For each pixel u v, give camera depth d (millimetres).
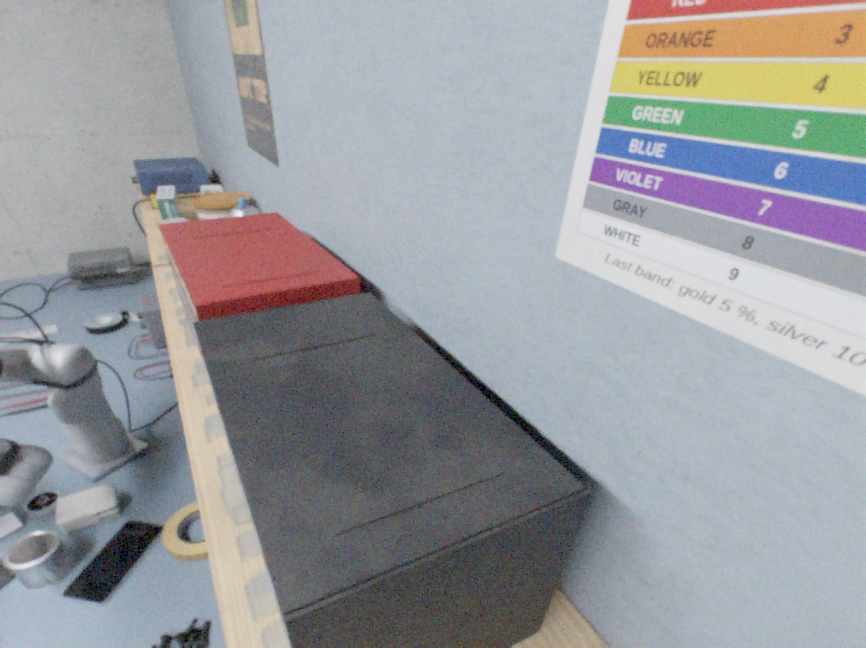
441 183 415
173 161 1666
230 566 426
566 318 322
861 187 170
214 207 1102
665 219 239
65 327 1624
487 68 325
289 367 387
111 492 960
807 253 190
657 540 302
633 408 291
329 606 219
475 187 373
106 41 1710
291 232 696
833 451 201
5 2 1553
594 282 292
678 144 223
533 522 266
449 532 253
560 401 350
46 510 950
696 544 276
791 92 180
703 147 214
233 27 920
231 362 391
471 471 290
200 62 1387
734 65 195
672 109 221
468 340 445
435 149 409
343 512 261
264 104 866
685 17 206
